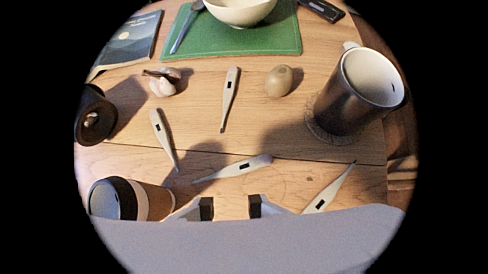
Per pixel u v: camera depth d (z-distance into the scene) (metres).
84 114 0.184
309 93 0.248
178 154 0.240
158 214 0.168
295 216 0.077
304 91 0.249
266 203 0.107
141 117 0.265
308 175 0.214
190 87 0.271
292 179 0.215
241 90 0.260
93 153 0.256
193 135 0.246
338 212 0.077
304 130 0.232
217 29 0.299
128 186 0.133
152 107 0.268
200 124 0.250
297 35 0.277
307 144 0.226
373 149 0.215
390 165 0.806
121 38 0.310
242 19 0.241
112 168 0.244
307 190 0.209
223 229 0.067
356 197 0.200
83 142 0.205
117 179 0.133
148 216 0.147
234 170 0.215
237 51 0.277
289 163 0.221
